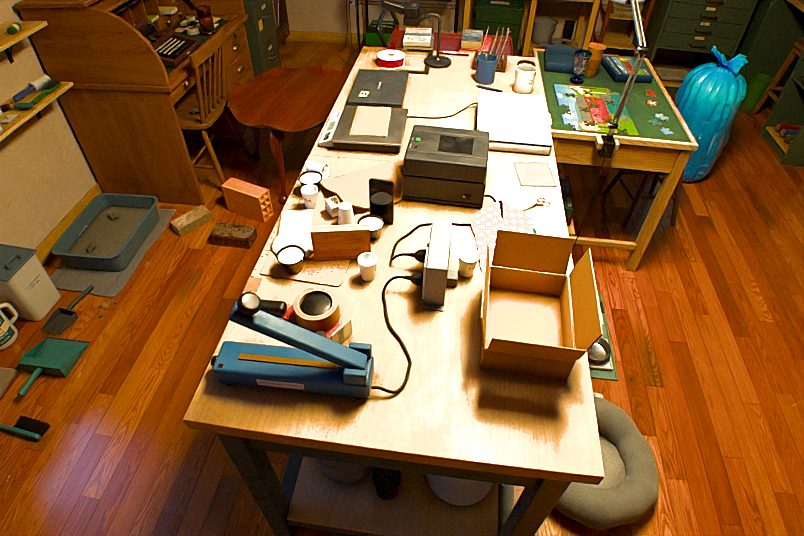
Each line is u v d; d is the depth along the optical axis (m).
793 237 2.761
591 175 3.176
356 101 1.908
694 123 2.891
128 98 2.462
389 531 1.478
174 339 2.230
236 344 1.047
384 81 2.037
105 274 2.508
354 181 1.558
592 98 2.287
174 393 2.032
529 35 3.968
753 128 3.673
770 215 2.905
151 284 2.472
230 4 3.072
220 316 2.328
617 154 2.103
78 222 2.636
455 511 1.521
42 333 2.243
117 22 2.180
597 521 1.570
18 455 1.821
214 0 3.066
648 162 2.106
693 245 2.703
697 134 2.905
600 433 1.853
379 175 1.584
